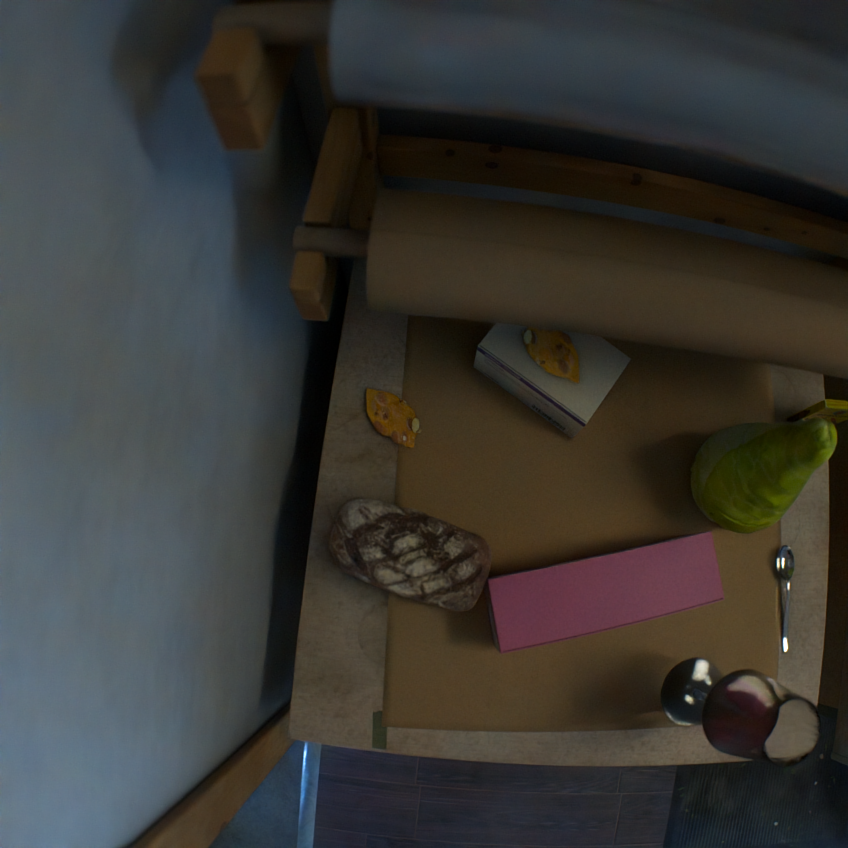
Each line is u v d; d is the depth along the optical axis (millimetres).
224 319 475
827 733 1460
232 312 491
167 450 396
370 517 595
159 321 360
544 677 656
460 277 441
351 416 719
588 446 717
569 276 436
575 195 621
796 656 663
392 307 475
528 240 431
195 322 418
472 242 432
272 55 261
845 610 718
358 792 1423
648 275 433
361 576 597
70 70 209
